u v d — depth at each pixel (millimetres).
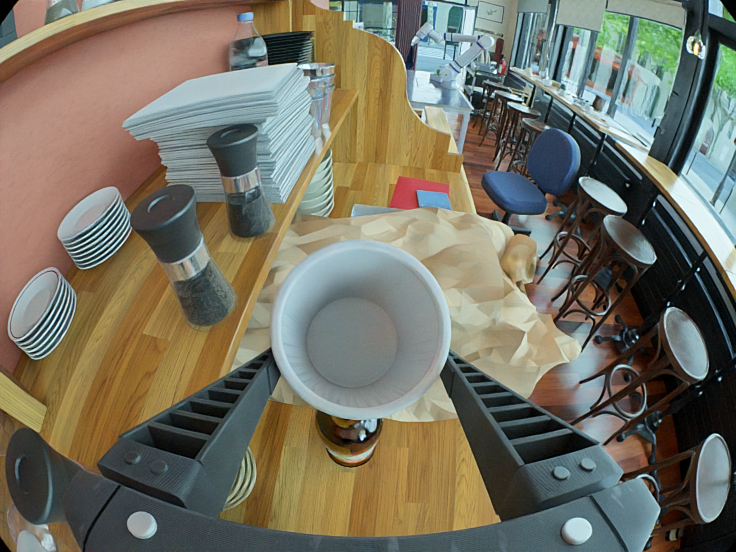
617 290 2062
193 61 514
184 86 328
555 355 381
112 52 277
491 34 4843
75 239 277
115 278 314
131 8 186
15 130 151
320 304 195
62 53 173
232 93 256
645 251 1167
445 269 432
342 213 874
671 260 1494
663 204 1634
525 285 2063
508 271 571
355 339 211
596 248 1489
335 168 1055
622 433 1242
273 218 396
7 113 123
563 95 2251
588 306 1949
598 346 1713
